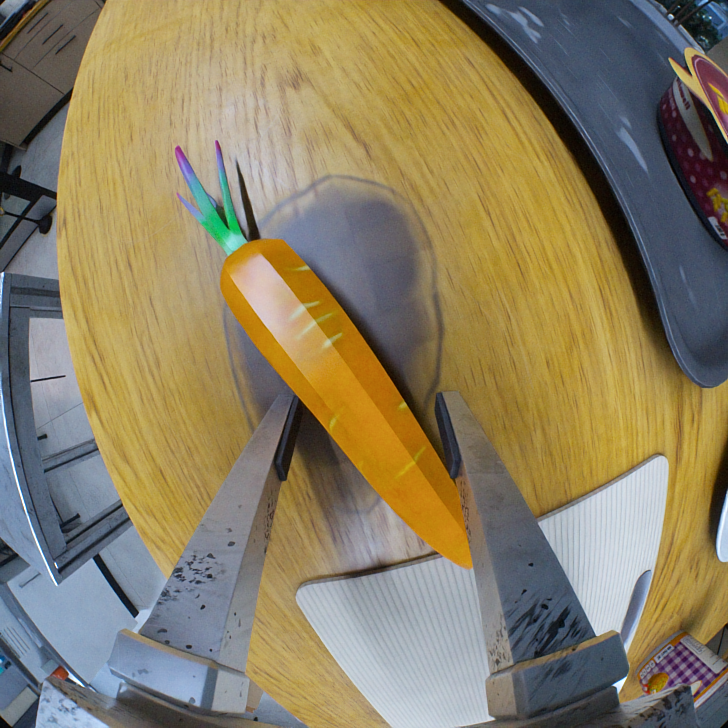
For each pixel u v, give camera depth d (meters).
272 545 0.127
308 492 0.124
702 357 0.100
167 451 0.125
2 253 0.989
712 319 0.106
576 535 0.118
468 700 0.130
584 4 0.090
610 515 0.116
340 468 0.122
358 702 0.136
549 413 0.118
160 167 0.116
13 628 0.427
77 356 0.125
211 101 0.113
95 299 0.122
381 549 0.125
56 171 1.064
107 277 0.121
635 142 0.102
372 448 0.091
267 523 0.075
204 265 0.119
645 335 0.113
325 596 0.124
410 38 0.107
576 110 0.086
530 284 0.114
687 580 0.122
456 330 0.117
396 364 0.118
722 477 0.115
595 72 0.099
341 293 0.117
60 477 1.187
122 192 0.118
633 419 0.116
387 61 0.109
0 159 0.957
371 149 0.113
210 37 0.109
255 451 0.088
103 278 0.121
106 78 0.112
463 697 0.129
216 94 0.113
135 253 0.120
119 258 0.120
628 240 0.110
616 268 0.112
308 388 0.091
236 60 0.110
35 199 0.901
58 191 0.119
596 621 0.122
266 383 0.121
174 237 0.118
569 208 0.111
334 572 0.126
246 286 0.089
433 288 0.116
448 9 0.103
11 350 0.224
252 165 0.115
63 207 0.120
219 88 0.112
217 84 0.112
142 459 0.127
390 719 0.134
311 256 0.116
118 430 0.126
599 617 0.121
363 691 0.131
